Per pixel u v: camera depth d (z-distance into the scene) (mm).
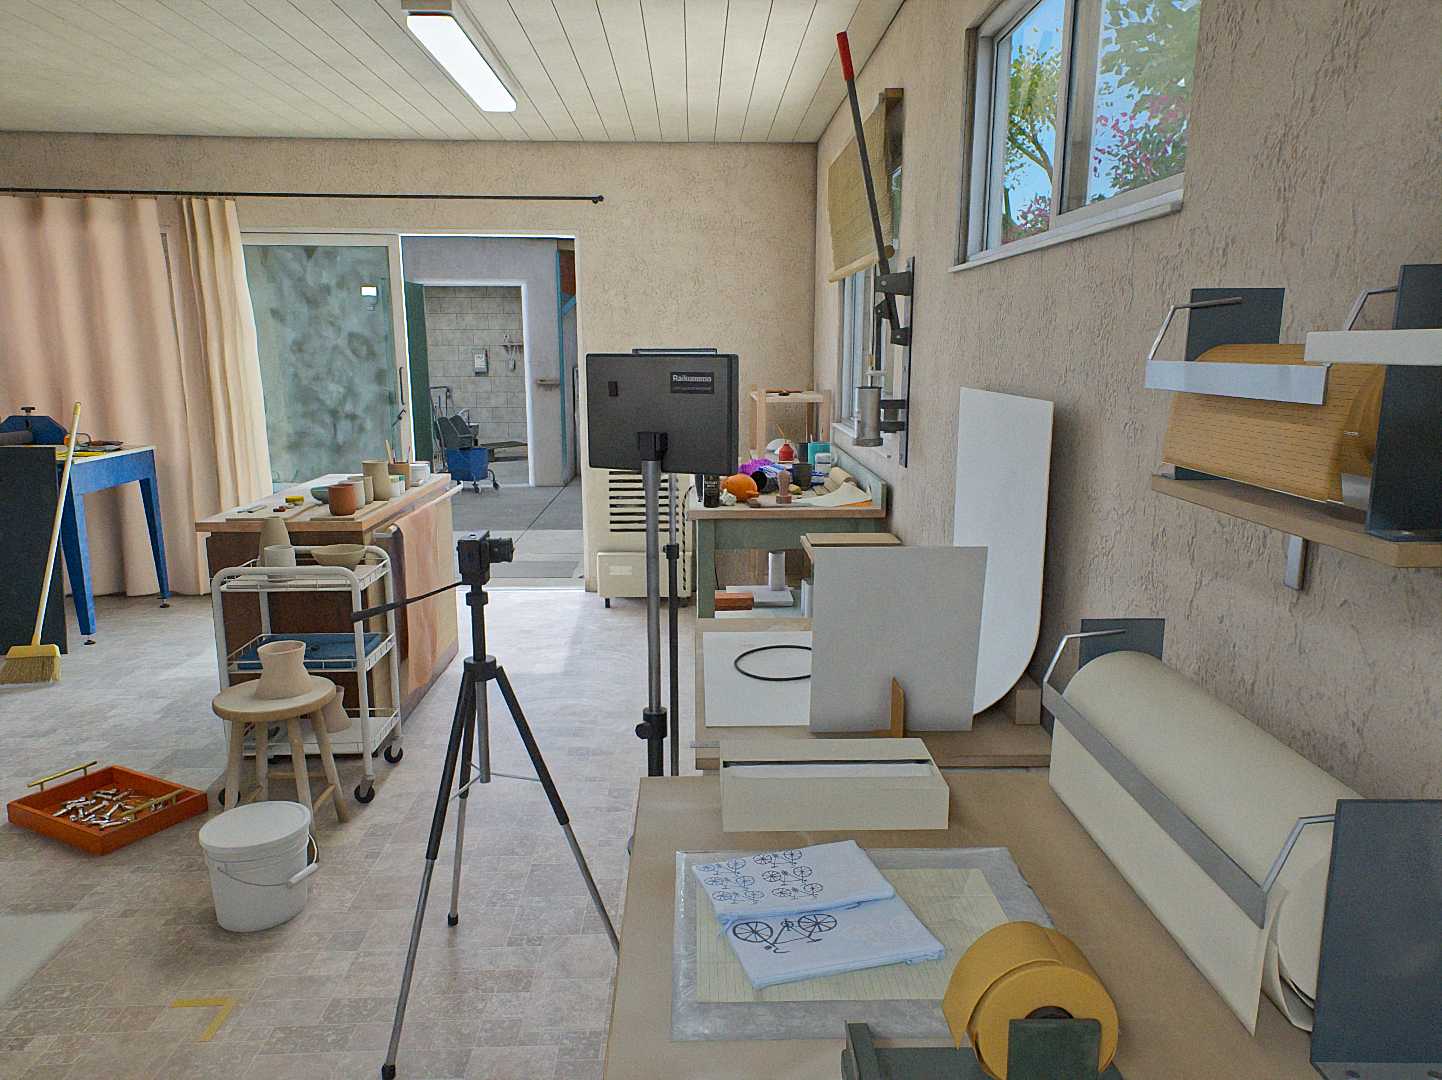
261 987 2332
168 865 2873
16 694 4267
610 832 3038
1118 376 1625
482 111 4780
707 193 5546
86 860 2908
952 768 1794
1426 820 751
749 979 873
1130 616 1586
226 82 4306
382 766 3517
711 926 959
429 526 3943
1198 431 1057
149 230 5399
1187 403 1087
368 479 3686
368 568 3341
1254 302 1115
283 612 3485
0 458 4716
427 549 3915
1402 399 807
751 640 2421
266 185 5479
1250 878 787
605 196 5534
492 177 5500
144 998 2302
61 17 3491
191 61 3995
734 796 1140
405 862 2872
